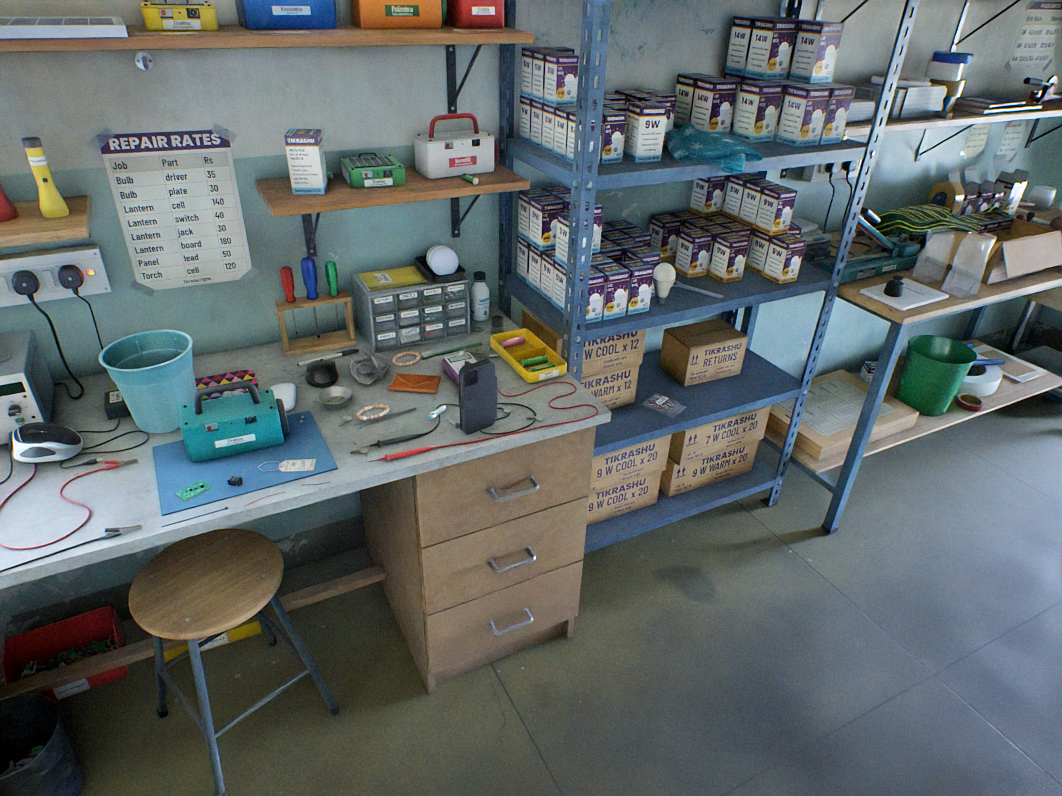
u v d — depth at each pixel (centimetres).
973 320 314.6
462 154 159.0
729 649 191.1
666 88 189.4
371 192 148.0
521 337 174.1
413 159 167.3
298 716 170.5
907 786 160.3
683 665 186.3
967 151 261.1
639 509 221.0
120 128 137.7
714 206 204.9
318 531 209.2
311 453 134.1
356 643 189.1
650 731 169.9
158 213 148.0
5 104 127.9
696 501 225.1
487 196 180.8
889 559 222.4
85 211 131.7
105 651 182.2
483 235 185.8
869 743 168.9
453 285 180.6
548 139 160.7
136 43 114.7
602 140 152.0
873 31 212.5
